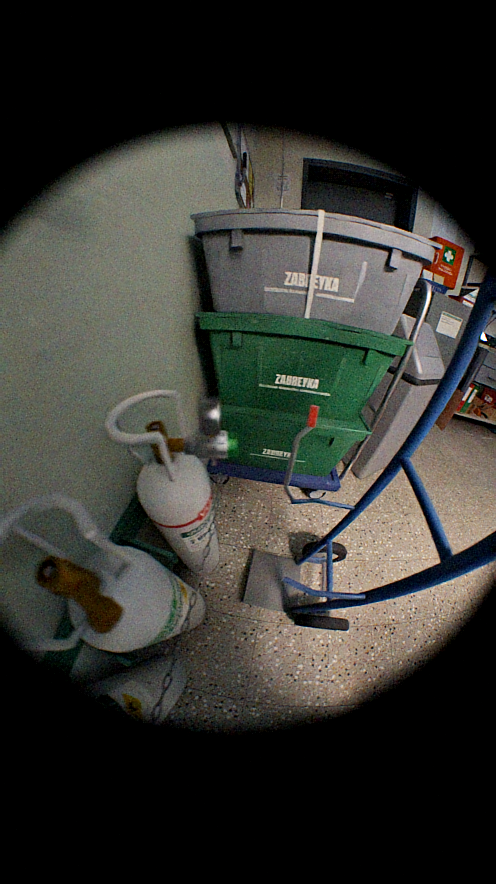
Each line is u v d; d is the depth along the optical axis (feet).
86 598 0.332
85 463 0.754
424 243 0.690
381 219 3.305
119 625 0.413
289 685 0.969
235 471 2.577
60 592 0.308
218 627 1.456
